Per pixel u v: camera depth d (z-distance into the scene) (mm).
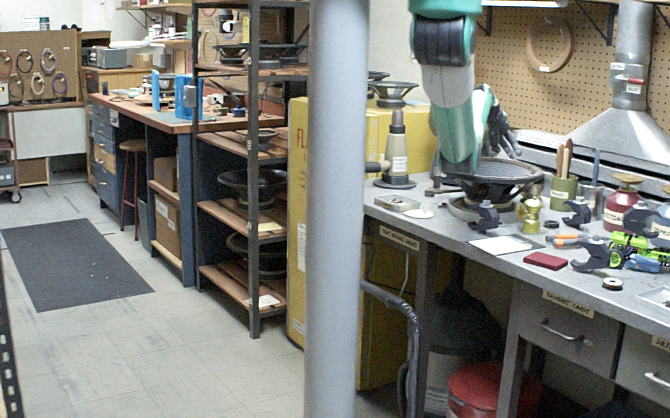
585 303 1436
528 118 2389
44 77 5646
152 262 4145
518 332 1659
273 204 3492
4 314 1249
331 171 1382
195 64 3398
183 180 3626
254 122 2929
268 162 3017
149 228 4192
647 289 1447
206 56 4751
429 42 1313
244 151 3081
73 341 3073
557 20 2143
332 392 1512
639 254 1552
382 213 2034
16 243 4383
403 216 1975
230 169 3763
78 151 5984
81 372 2799
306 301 1496
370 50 3179
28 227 4734
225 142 3294
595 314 1451
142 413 2526
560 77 2242
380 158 2479
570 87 2212
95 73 5263
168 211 3908
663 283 1482
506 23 2412
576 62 2176
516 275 1605
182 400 2636
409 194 2226
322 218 1412
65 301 3505
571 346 1518
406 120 2504
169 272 3992
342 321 1471
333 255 1427
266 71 2951
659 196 1929
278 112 3907
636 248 1555
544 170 2243
